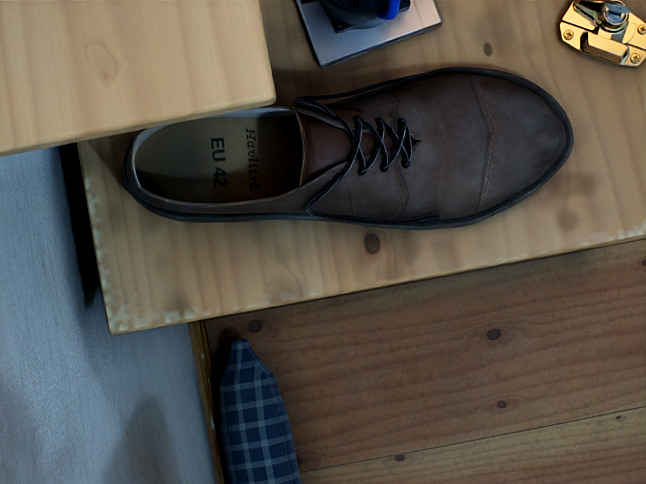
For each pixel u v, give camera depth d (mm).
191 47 611
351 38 990
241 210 946
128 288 999
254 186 972
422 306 1733
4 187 847
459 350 1730
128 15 612
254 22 611
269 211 953
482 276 1732
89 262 1095
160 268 999
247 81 610
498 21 1000
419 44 1001
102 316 1110
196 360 1679
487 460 1725
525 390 1727
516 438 1725
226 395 1669
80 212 1094
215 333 1737
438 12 991
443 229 996
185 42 611
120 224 1001
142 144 971
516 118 957
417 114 948
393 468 1727
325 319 1735
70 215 1050
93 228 1002
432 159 948
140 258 1000
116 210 1001
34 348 852
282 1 1004
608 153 995
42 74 612
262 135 974
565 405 1725
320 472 1729
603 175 995
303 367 1734
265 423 1653
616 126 996
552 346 1728
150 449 1226
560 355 1727
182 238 1000
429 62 1000
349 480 1728
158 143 972
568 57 998
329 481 1728
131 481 1101
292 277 997
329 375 1733
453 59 1000
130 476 1101
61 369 919
